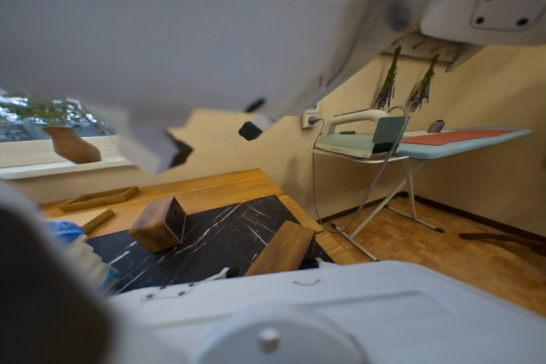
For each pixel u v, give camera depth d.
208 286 0.080
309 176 0.781
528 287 0.593
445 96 0.887
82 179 0.422
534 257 0.712
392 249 0.811
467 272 0.666
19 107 4.591
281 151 0.634
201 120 0.462
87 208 0.350
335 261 0.171
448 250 0.781
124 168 0.448
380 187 1.156
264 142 0.582
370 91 0.656
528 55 0.671
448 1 0.065
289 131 0.601
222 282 0.084
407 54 0.612
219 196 0.364
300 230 0.150
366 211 1.171
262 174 0.516
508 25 0.058
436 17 0.074
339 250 0.185
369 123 0.754
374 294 0.061
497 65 0.748
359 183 1.007
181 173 0.520
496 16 0.059
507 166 0.807
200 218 0.274
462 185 0.990
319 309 0.057
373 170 0.993
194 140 0.483
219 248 0.200
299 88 0.058
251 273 0.109
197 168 0.532
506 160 0.805
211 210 0.299
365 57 0.078
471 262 0.709
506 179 0.823
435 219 1.023
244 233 0.226
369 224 1.021
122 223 0.278
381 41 0.056
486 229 0.904
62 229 0.114
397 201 1.281
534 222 0.781
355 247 0.841
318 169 0.780
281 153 0.639
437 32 0.080
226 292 0.072
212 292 0.074
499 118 0.787
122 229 0.259
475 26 0.066
